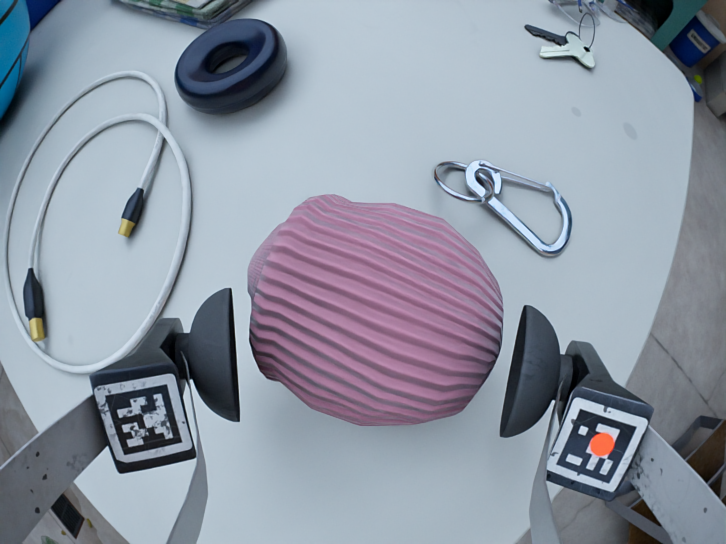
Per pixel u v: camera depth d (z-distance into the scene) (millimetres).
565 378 76
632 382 811
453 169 146
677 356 815
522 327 102
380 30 162
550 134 149
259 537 119
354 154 148
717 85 898
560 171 145
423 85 154
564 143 148
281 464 126
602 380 57
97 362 131
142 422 53
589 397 54
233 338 110
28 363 133
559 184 144
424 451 126
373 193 145
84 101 164
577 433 54
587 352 72
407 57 158
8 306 140
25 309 126
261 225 143
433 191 144
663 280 135
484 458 124
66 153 156
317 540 119
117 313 138
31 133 163
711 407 764
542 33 160
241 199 146
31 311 127
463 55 158
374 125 150
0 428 796
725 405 756
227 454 127
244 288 139
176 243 143
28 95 174
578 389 56
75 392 131
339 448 127
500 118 151
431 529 119
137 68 165
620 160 147
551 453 57
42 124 164
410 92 154
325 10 167
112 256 143
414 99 153
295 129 151
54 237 146
